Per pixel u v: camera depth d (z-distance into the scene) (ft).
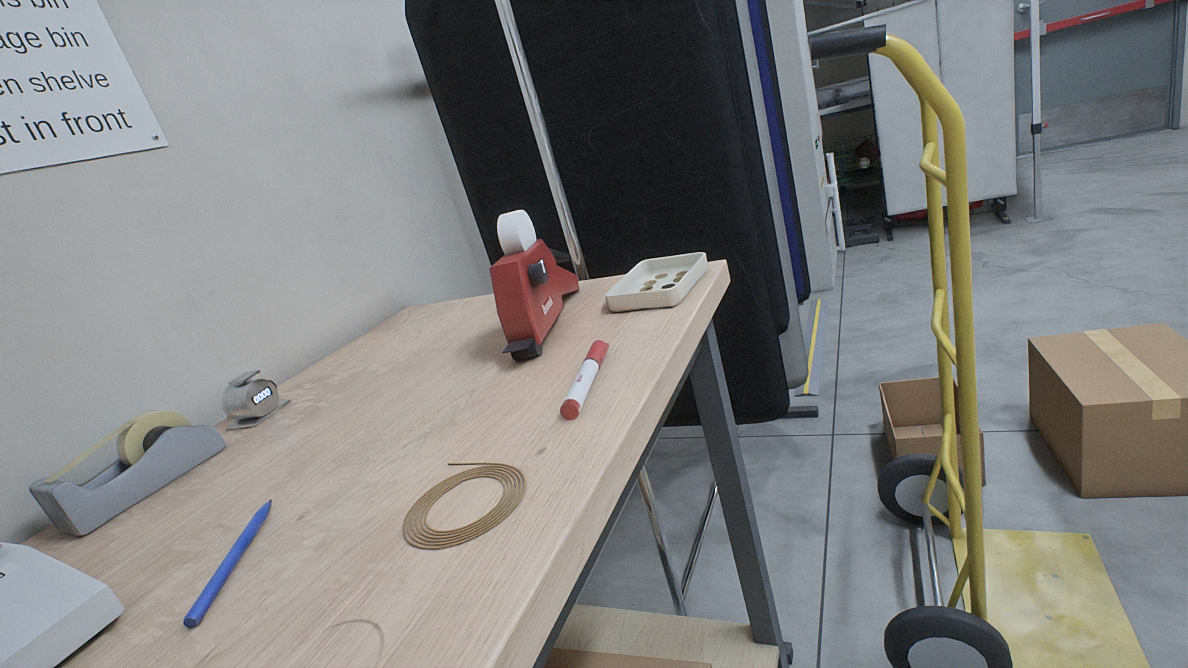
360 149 3.421
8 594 1.337
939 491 4.611
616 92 3.314
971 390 2.947
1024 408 5.841
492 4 3.353
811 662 4.020
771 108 4.533
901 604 4.240
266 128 2.901
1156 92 13.022
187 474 2.116
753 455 6.300
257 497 1.805
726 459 2.986
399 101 3.745
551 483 1.455
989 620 3.933
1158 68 12.853
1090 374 4.679
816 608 4.394
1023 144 14.254
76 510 1.854
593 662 3.497
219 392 2.577
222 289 2.632
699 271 2.583
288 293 2.920
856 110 12.814
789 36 8.583
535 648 1.124
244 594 1.370
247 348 2.708
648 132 3.341
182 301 2.478
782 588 4.638
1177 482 4.414
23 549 1.443
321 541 1.489
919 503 4.712
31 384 2.020
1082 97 13.506
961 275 2.744
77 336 2.147
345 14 3.420
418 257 3.761
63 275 2.128
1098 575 4.027
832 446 6.088
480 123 3.688
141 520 1.871
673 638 3.628
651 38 3.130
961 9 9.530
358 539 1.453
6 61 2.035
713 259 3.519
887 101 10.410
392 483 1.664
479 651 1.036
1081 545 4.270
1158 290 7.182
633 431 1.632
